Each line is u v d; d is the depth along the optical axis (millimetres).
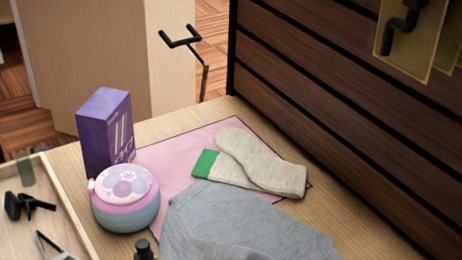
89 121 772
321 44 793
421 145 679
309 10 793
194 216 793
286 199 839
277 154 936
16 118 2355
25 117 2365
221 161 899
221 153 918
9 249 721
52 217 776
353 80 755
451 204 665
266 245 752
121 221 731
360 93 751
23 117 2364
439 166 669
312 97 855
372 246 762
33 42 2028
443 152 651
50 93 2164
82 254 720
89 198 820
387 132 729
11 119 2346
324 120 846
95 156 815
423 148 678
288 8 838
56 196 814
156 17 1847
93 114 772
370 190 798
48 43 2001
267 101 983
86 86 2061
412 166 705
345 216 812
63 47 1984
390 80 704
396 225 770
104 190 731
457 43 495
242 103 1077
